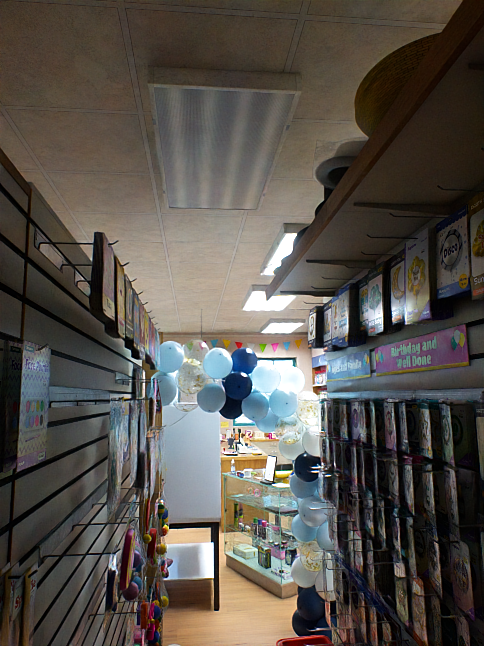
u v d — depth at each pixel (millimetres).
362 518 2224
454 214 1447
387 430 1908
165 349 3182
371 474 2129
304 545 3316
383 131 1124
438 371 1652
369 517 2105
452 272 1439
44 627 1272
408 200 1528
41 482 1246
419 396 1786
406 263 1716
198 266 4663
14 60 1794
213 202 2950
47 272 1296
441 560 1529
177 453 3956
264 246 4072
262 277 5135
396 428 1873
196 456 3966
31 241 1168
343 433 2460
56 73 1870
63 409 1458
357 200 1521
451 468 1467
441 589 1456
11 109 2097
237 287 5588
